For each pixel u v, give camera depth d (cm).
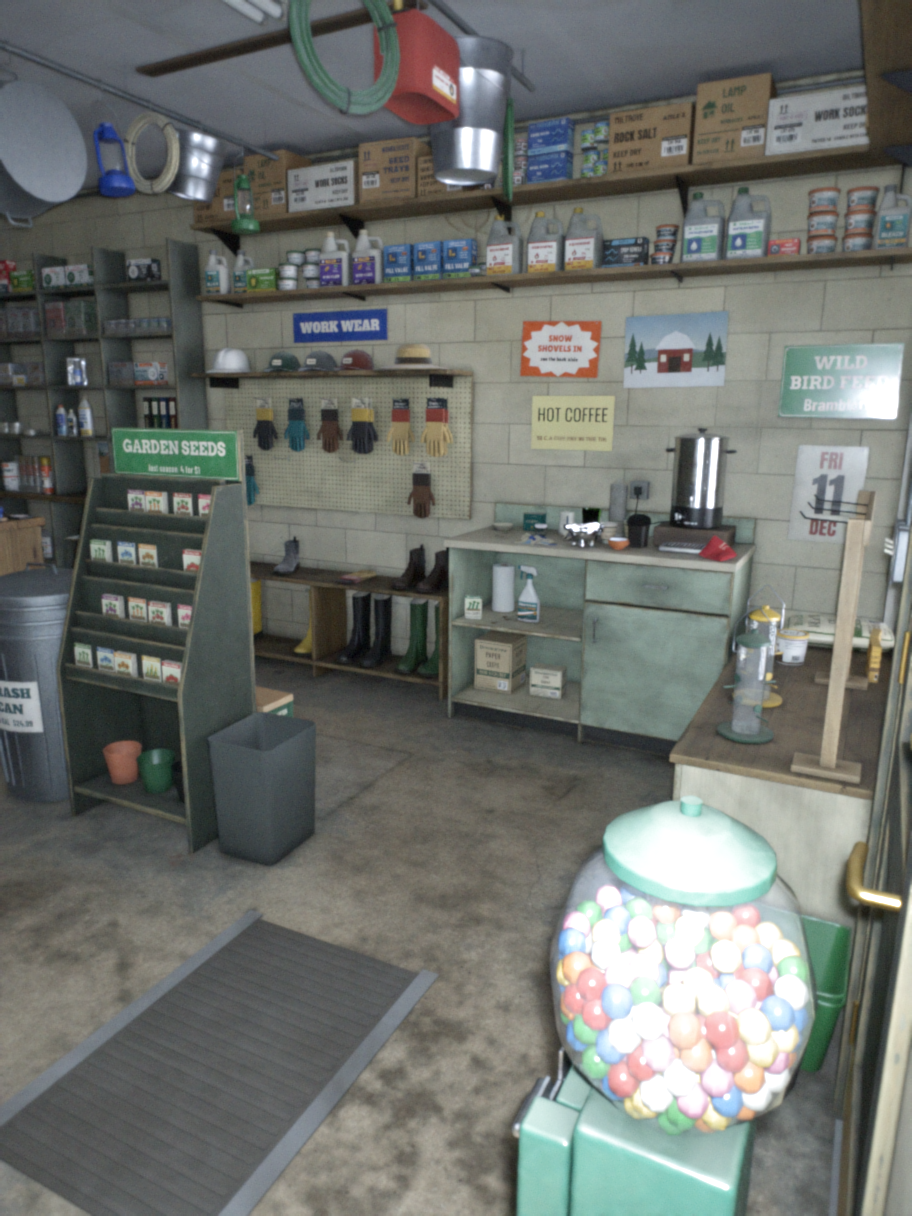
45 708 316.1
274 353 485.8
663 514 401.4
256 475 506.7
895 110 263.5
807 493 372.0
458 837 301.7
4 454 589.3
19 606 304.8
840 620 204.9
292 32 209.3
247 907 258.8
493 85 271.0
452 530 456.5
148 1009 214.2
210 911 256.6
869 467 359.2
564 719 389.1
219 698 292.5
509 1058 199.5
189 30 301.5
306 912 256.4
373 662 463.9
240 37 307.0
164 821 311.9
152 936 244.3
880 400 352.0
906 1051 74.0
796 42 308.0
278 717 302.9
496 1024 210.4
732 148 336.2
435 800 330.0
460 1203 163.1
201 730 286.2
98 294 507.4
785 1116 183.6
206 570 279.7
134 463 310.2
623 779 349.8
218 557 284.2
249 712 308.0
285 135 417.8
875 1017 145.4
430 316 437.0
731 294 370.0
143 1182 166.6
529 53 319.1
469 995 220.7
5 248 567.5
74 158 294.7
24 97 276.4
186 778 282.6
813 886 215.2
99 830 304.9
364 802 327.9
